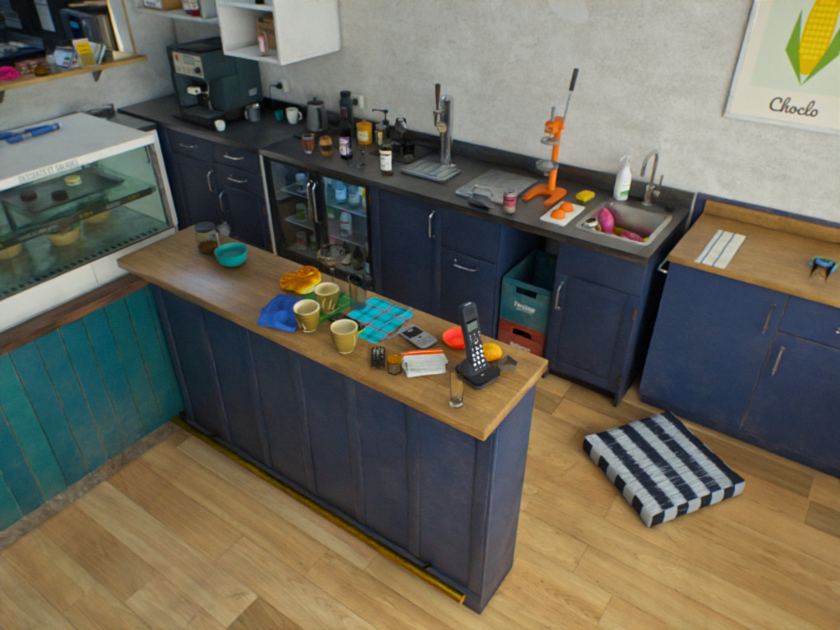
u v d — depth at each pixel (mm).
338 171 3759
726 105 2987
